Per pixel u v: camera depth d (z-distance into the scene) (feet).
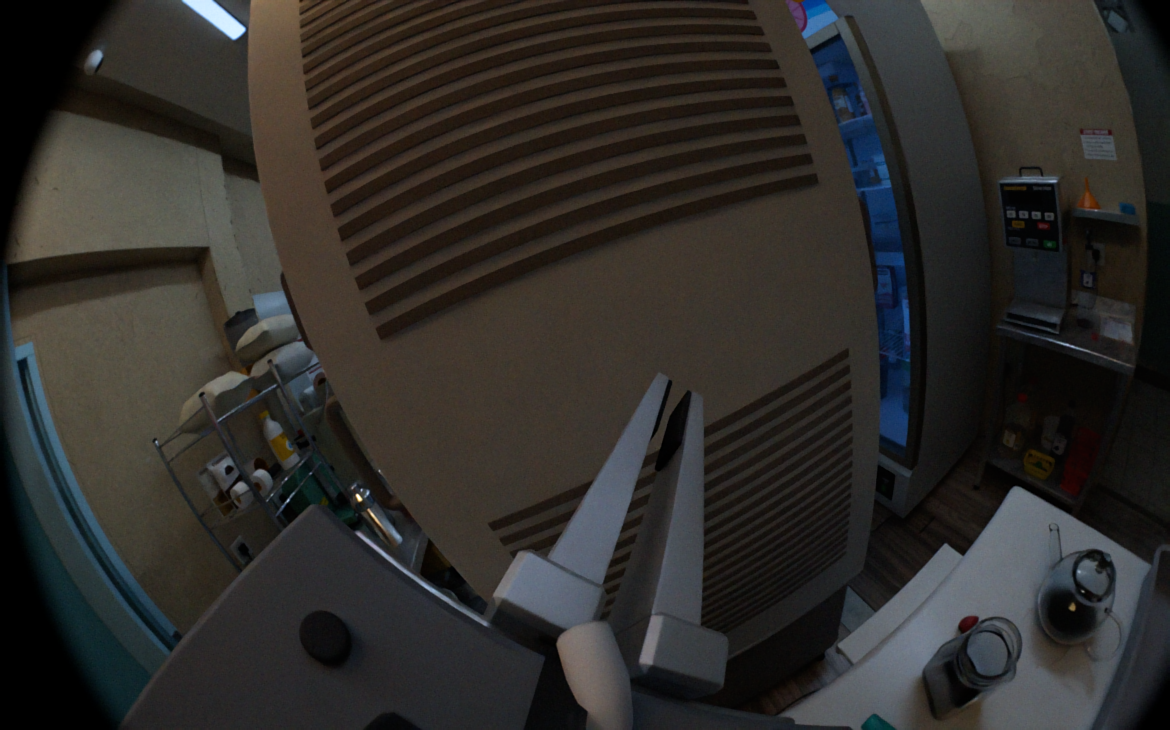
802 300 1.224
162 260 1.853
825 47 2.345
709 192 1.030
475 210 0.869
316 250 0.754
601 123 0.886
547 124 0.855
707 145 0.988
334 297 0.805
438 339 0.927
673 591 0.193
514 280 0.948
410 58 0.677
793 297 1.210
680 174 0.992
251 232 4.030
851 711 0.739
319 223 0.737
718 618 1.619
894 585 3.074
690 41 0.873
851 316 1.319
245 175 3.765
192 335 2.449
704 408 1.217
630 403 1.136
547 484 1.130
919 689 0.662
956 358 3.105
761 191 1.067
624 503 0.240
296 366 3.169
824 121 1.068
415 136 0.756
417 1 0.608
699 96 0.936
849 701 0.782
